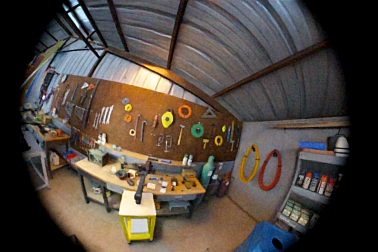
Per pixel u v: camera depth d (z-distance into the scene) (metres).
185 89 1.616
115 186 0.539
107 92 1.034
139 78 1.363
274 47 0.293
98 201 0.384
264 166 0.941
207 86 1.602
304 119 0.442
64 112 0.558
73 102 0.688
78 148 0.689
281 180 0.540
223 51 0.715
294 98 0.477
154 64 1.388
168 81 1.547
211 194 1.574
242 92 1.175
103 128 0.981
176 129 1.407
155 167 1.255
